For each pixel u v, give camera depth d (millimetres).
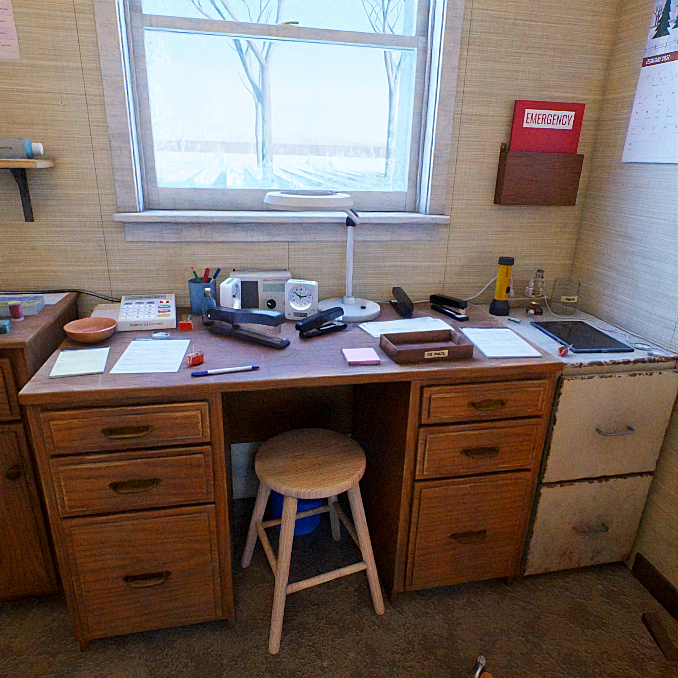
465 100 1521
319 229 1552
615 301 1589
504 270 1586
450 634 1342
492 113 1551
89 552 1123
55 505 1089
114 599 1180
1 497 1186
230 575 1251
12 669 1216
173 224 1460
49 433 1017
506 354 1236
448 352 1200
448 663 1265
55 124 1326
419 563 1341
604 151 1609
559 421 1298
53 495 1080
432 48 1501
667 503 1427
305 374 1102
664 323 1411
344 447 1365
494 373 1185
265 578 1499
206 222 1477
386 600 1439
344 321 1451
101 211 1420
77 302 1491
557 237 1743
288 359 1179
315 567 1545
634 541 1554
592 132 1638
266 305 1504
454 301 1504
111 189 1406
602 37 1540
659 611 1432
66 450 1036
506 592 1478
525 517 1392
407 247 1643
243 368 1106
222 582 1254
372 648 1297
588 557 1502
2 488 1179
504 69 1513
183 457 1090
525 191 1606
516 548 1406
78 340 1203
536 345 1320
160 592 1200
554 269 1784
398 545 1331
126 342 1250
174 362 1139
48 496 1079
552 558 1471
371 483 1570
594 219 1666
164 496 1114
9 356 1100
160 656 1259
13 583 1271
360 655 1278
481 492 1300
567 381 1259
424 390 1166
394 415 1305
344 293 1653
